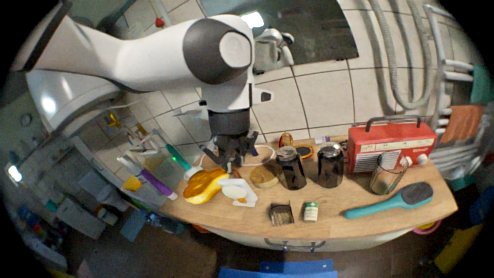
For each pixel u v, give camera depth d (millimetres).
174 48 92
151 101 558
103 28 278
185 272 681
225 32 98
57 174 943
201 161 581
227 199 372
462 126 150
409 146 199
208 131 601
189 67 106
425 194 149
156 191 506
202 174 438
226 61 120
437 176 165
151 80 130
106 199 1260
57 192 834
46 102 172
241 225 288
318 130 473
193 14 273
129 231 1155
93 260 641
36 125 645
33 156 585
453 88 156
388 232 158
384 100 326
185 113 437
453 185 322
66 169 1110
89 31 51
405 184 210
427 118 287
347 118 411
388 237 283
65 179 1055
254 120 511
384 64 254
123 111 657
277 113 470
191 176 454
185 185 478
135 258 797
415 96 267
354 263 471
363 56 265
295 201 305
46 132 218
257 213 307
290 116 466
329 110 413
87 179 1326
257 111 483
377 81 298
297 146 468
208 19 90
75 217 871
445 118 204
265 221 281
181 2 236
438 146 320
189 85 138
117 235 1103
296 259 655
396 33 167
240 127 256
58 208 684
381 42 212
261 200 338
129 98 576
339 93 366
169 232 995
